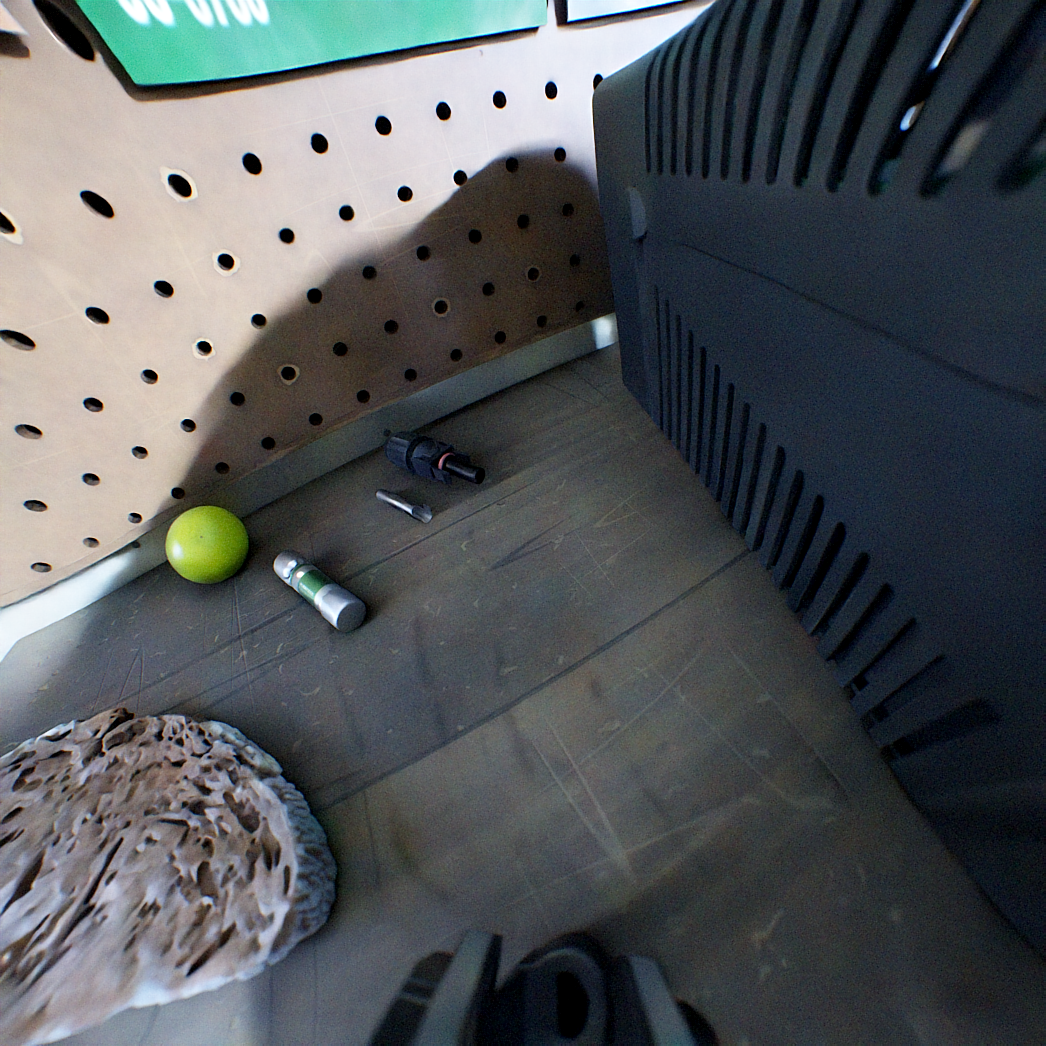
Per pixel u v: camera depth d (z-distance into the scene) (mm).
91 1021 74
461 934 81
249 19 100
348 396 188
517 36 128
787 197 67
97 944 81
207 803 101
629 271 158
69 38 97
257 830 93
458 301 185
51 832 100
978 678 58
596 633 130
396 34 113
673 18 146
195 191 115
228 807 98
